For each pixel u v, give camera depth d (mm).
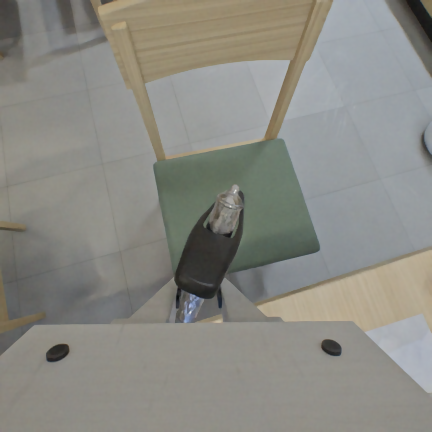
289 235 663
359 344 80
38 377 65
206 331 85
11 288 1002
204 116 1245
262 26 465
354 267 1090
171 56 475
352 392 62
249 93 1292
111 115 1221
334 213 1149
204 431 52
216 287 113
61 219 1081
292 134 1243
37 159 1145
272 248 652
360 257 1103
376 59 1390
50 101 1224
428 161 1242
